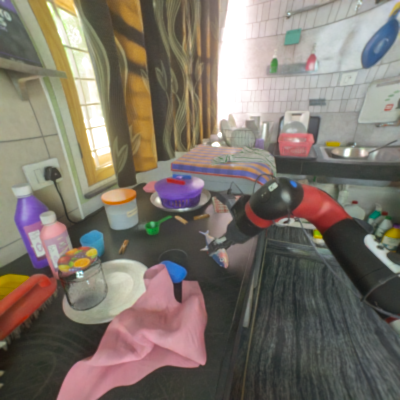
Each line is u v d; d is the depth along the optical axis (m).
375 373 1.271
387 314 0.432
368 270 0.463
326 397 1.166
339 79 2.008
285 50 2.045
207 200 1.161
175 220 0.999
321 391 1.180
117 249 0.826
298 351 1.318
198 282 0.674
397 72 1.913
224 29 2.132
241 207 0.616
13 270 0.750
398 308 0.425
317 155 1.807
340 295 1.656
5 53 0.681
